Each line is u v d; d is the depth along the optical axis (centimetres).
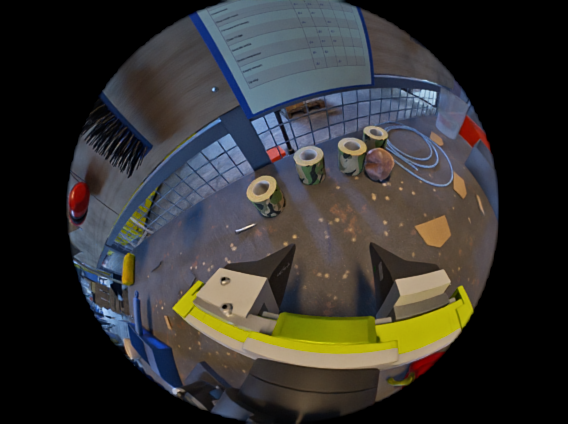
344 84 14.6
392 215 17.9
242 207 27.7
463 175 13.5
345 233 19.3
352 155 19.7
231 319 5.1
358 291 14.8
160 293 23.3
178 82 11.9
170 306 20.8
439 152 18.7
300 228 21.9
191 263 24.9
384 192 20.1
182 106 15.7
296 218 23.0
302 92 15.2
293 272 18.9
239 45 7.9
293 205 24.4
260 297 6.6
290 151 107.3
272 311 7.8
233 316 5.3
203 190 193.1
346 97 226.1
